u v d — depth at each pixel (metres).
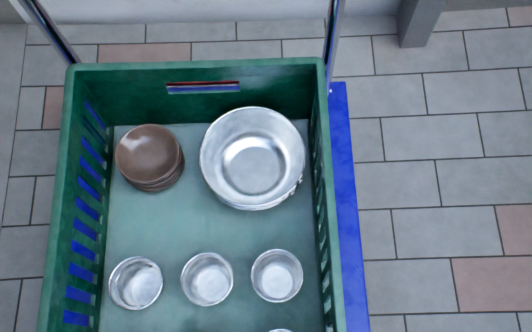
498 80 1.170
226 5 1.167
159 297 0.817
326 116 0.738
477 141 1.122
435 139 1.124
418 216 1.067
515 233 1.057
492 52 1.194
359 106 1.149
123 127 0.933
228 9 1.180
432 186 1.088
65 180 0.709
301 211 0.884
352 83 1.168
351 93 1.160
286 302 0.834
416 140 1.123
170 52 1.193
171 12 1.183
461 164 1.105
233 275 0.774
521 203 1.077
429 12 1.082
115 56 1.188
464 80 1.171
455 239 1.052
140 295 0.834
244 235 0.870
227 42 1.202
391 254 1.041
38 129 1.128
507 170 1.101
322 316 0.825
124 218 0.879
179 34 1.209
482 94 1.159
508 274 1.030
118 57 1.188
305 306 0.832
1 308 1.007
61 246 0.689
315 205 0.884
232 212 0.883
